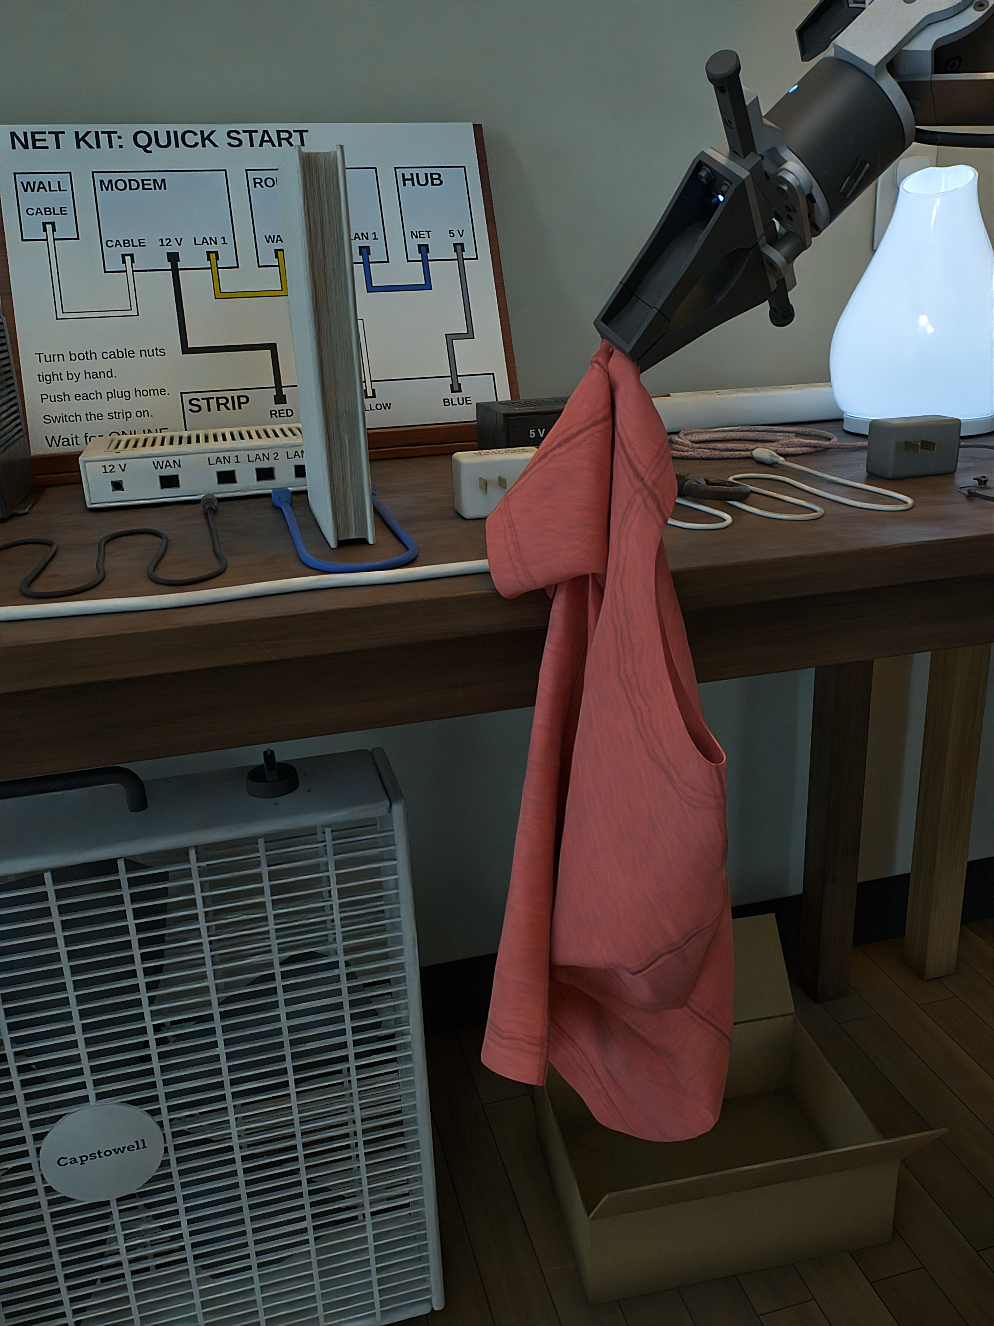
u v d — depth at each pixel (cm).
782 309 56.1
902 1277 100.2
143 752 56.0
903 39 45.4
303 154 57.2
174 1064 85.9
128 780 79.8
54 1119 83.4
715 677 63.7
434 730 123.1
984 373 91.3
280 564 60.4
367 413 97.6
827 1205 100.7
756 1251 100.7
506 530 53.1
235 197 96.2
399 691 58.7
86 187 93.3
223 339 95.1
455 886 130.1
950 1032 132.0
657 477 49.5
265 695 56.8
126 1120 82.4
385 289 98.8
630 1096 64.6
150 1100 85.1
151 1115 85.5
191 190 95.4
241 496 81.5
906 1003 137.6
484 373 100.4
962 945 148.8
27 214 92.1
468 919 132.0
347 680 57.7
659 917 50.9
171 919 121.6
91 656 49.5
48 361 91.6
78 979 82.0
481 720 124.3
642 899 50.9
